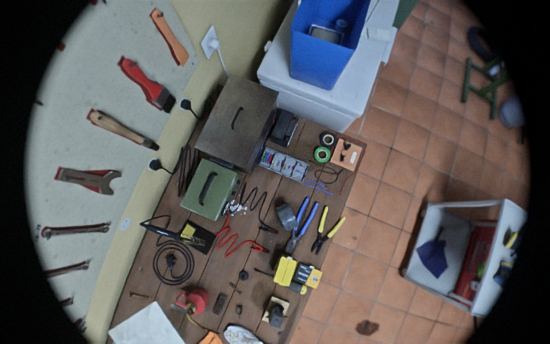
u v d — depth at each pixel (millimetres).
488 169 1810
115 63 397
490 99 1871
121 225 688
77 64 318
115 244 688
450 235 1597
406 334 1597
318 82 935
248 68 1247
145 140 549
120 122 477
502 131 1870
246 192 857
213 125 683
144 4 392
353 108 968
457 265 1562
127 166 559
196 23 641
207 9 658
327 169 874
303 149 884
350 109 971
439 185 1781
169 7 460
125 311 780
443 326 1603
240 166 665
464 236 1596
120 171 539
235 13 834
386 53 1035
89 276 542
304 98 1040
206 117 900
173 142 815
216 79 936
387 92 1899
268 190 859
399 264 1683
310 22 1023
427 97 1901
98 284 655
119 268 757
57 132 332
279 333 779
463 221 1614
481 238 1594
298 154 881
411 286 1657
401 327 1607
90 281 552
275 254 824
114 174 504
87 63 337
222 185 735
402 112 1875
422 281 1545
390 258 1690
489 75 1914
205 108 901
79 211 446
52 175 350
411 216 1741
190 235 806
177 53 544
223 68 954
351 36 929
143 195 755
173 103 606
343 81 986
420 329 1603
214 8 690
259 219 836
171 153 832
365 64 1002
